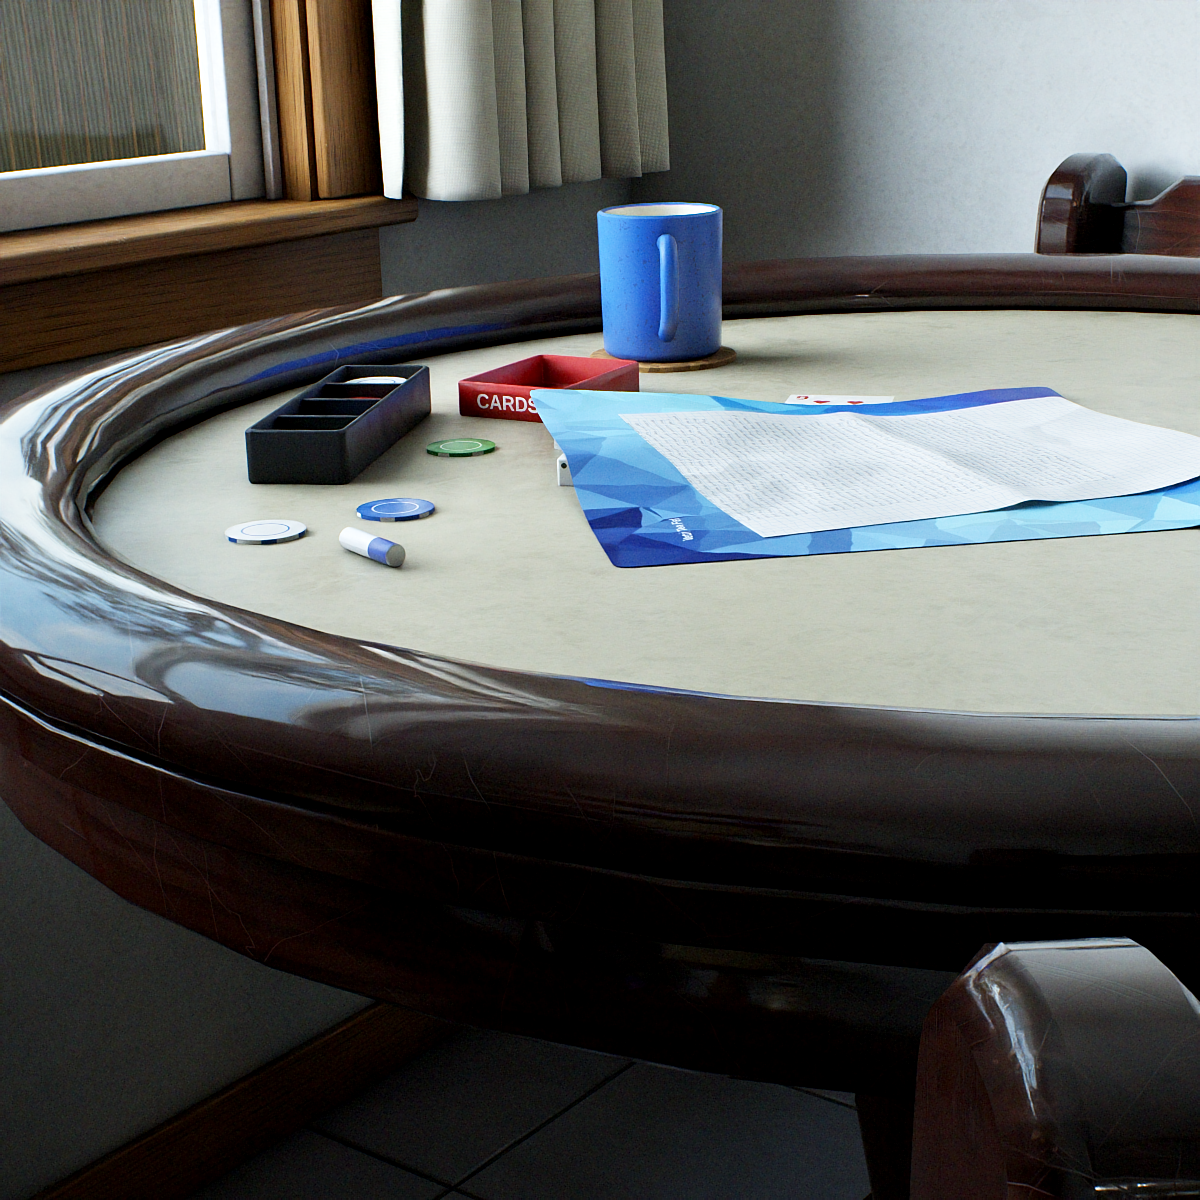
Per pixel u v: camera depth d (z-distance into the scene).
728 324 1.573
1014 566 0.931
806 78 1.961
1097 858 0.594
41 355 1.550
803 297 1.601
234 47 1.730
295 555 0.982
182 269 1.645
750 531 0.998
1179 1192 0.312
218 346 1.341
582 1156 1.858
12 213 1.582
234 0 1.722
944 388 1.318
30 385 1.564
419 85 1.758
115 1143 1.750
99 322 1.588
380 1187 1.819
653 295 1.390
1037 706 0.758
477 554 0.975
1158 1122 0.315
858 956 0.618
